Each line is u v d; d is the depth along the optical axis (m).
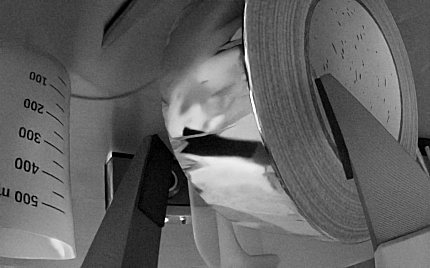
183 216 0.311
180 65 0.113
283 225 0.108
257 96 0.086
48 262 0.349
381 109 0.155
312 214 0.095
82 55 0.195
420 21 0.207
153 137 0.116
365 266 0.329
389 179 0.063
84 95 0.229
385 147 0.069
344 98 0.087
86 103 0.238
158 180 0.108
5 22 0.156
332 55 0.171
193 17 0.114
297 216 0.095
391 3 0.190
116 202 0.098
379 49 0.149
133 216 0.091
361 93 0.166
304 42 0.102
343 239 0.105
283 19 0.097
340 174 0.106
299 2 0.103
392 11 0.197
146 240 0.093
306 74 0.100
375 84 0.158
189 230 0.448
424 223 0.052
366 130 0.076
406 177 0.061
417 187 0.058
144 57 0.207
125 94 0.237
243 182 0.102
